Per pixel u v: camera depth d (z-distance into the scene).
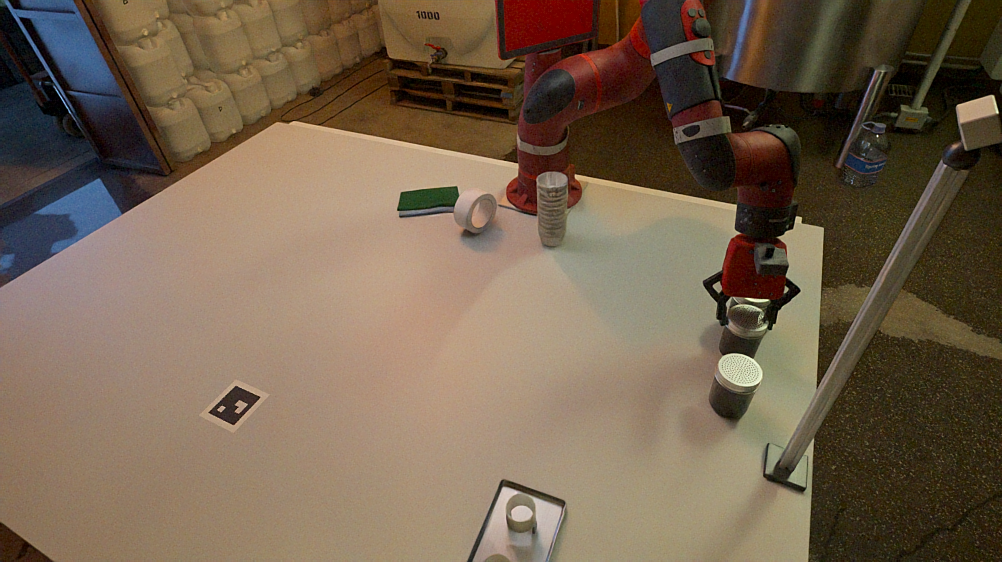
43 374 1.093
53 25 2.967
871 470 1.715
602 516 0.812
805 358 1.014
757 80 2.890
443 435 0.933
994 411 1.848
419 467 0.890
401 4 3.515
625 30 4.711
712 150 0.801
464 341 1.096
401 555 0.786
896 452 1.756
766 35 2.746
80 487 0.898
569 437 0.916
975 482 1.667
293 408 0.994
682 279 1.199
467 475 0.874
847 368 0.674
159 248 1.403
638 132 3.539
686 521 0.799
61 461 0.937
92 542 0.826
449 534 0.805
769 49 2.772
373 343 1.106
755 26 2.762
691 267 1.227
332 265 1.308
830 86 2.780
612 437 0.911
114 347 1.140
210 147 3.732
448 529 0.810
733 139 0.804
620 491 0.840
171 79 3.309
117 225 1.497
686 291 1.169
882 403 1.897
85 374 1.087
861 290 2.324
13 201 3.322
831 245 2.561
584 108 1.206
